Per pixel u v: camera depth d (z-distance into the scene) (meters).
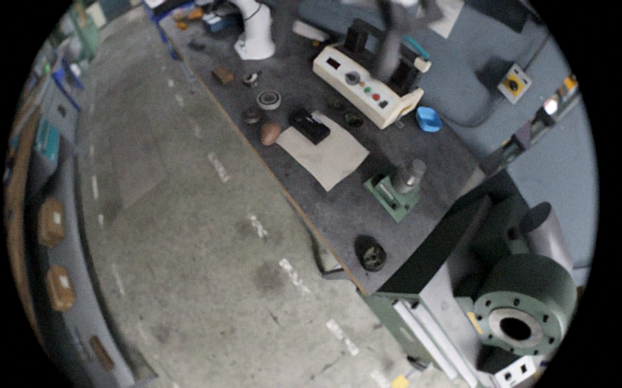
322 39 0.884
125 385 0.748
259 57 0.824
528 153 0.469
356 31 0.608
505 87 0.409
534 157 0.450
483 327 0.438
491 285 0.384
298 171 0.624
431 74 0.676
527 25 0.228
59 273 0.877
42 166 0.853
